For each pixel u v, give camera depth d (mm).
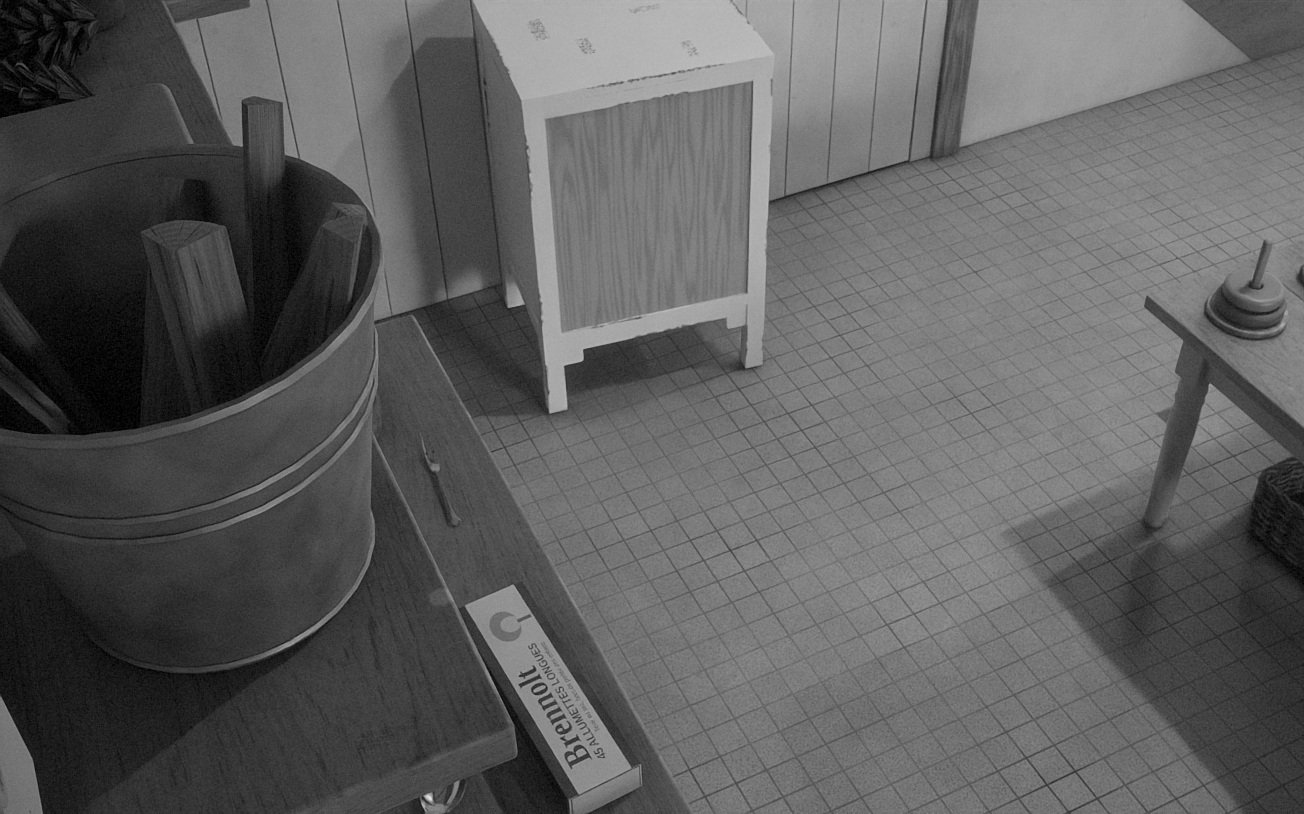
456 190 2849
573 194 2449
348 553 669
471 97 2741
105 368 706
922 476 2604
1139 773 2147
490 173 2861
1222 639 2327
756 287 2699
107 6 1100
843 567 2449
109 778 622
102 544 578
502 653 1221
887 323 2922
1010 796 2122
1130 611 2371
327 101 2616
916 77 3202
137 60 1075
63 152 853
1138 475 2599
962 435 2681
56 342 682
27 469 548
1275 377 2094
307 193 664
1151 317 2924
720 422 2716
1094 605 2382
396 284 2919
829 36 3029
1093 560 2453
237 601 626
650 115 2400
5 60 1034
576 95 2327
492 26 2479
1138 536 2492
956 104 3285
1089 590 2405
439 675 659
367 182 2751
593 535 2511
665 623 2367
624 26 2473
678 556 2473
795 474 2613
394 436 1460
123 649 656
